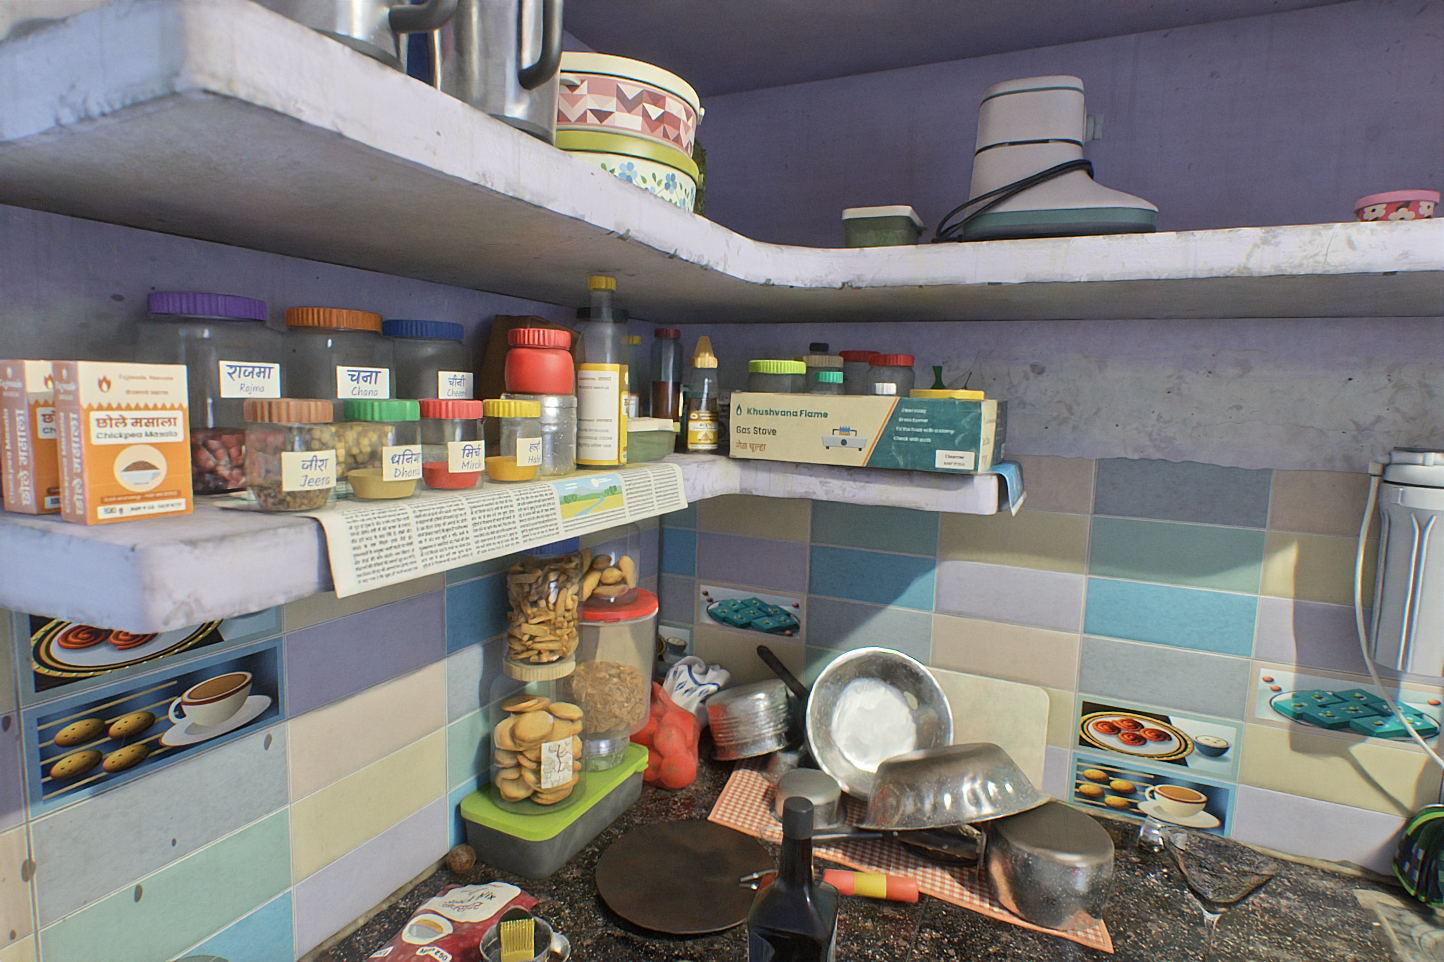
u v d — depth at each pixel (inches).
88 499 20.15
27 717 25.62
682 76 54.90
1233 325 45.68
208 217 26.24
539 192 25.36
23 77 18.41
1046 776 52.16
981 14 44.70
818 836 45.35
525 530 29.42
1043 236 40.38
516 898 38.50
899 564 55.13
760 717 54.01
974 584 53.03
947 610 54.00
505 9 26.61
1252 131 44.43
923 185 52.46
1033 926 39.70
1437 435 42.10
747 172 57.75
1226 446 46.13
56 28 17.66
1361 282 34.62
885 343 54.55
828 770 51.07
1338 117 42.71
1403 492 39.54
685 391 53.66
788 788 49.00
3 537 20.84
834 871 41.33
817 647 58.51
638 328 58.75
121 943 28.72
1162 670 48.57
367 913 39.00
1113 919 40.55
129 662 28.24
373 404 24.75
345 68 18.56
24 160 20.43
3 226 24.38
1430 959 38.15
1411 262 32.32
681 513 62.39
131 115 17.22
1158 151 46.48
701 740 59.91
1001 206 39.97
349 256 33.31
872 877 40.94
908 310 48.94
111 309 27.24
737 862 43.99
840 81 54.21
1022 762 51.56
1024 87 39.82
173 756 29.91
